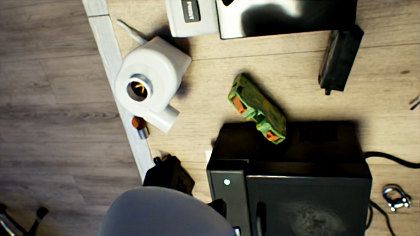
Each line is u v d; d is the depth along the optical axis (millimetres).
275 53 402
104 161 1746
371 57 379
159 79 357
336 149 374
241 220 415
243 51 410
